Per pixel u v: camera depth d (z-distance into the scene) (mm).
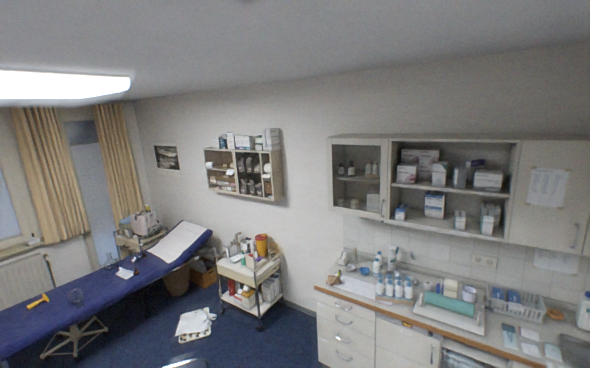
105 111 3793
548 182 1491
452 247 2133
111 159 3896
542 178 1501
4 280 3111
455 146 1964
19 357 2791
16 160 3273
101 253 4116
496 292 1890
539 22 1041
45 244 3487
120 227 3999
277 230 3140
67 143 3649
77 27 804
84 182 3857
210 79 2202
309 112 2564
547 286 1855
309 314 3144
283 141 2806
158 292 3697
